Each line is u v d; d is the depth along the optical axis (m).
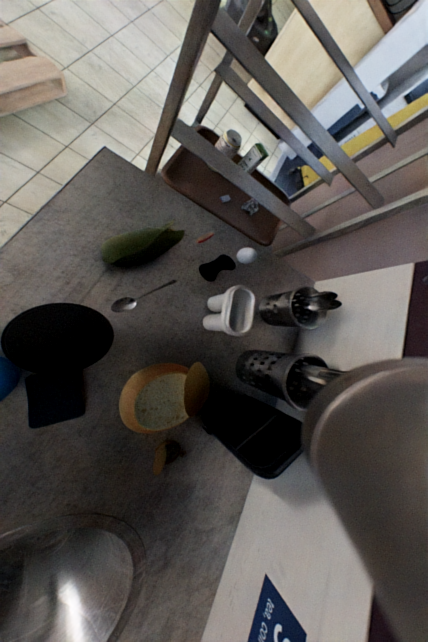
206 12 0.240
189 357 0.369
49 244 0.288
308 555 0.285
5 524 0.240
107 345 0.221
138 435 0.317
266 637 0.274
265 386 0.336
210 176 0.647
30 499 0.252
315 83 1.590
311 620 0.253
